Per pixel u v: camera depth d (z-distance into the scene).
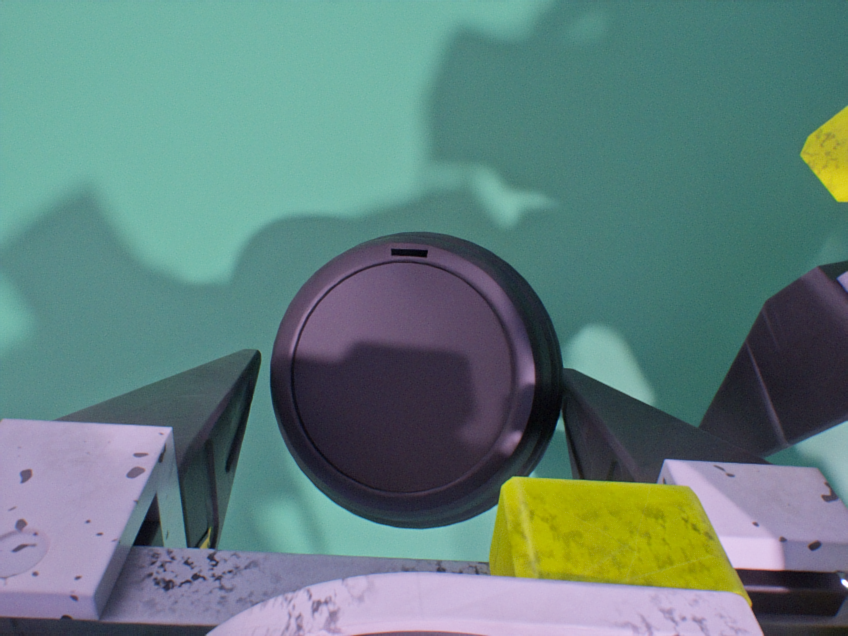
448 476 0.141
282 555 0.083
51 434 0.092
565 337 0.243
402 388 0.144
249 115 0.275
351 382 0.147
